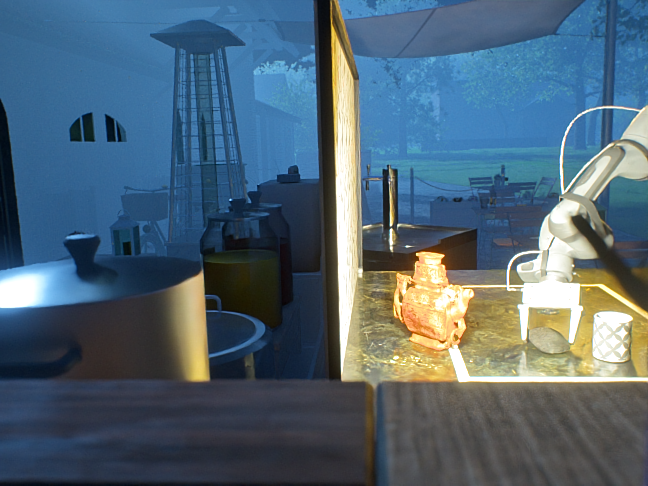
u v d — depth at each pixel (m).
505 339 1.527
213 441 0.322
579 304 1.456
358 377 1.308
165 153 11.842
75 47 7.483
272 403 0.368
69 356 0.522
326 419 0.344
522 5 6.551
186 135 3.658
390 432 0.326
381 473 0.291
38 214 7.278
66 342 0.541
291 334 1.488
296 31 8.027
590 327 1.602
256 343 0.979
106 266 0.639
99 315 0.547
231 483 0.281
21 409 0.370
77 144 8.277
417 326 1.501
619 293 1.939
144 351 0.575
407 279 1.551
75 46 7.484
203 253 1.326
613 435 0.315
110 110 9.356
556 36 38.845
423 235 3.132
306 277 1.697
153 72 10.190
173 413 0.358
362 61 46.585
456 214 10.097
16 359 0.542
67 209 7.238
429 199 15.219
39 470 0.298
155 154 11.048
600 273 2.232
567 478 0.277
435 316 1.445
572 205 1.424
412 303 1.505
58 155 7.771
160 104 11.605
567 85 41.409
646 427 0.323
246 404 0.367
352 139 2.090
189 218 4.095
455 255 3.008
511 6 6.574
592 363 1.347
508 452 0.301
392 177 2.994
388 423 0.337
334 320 0.998
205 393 0.386
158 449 0.315
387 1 42.956
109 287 0.578
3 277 0.625
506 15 6.770
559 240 1.522
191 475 0.289
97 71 8.759
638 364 1.332
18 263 7.292
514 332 1.580
